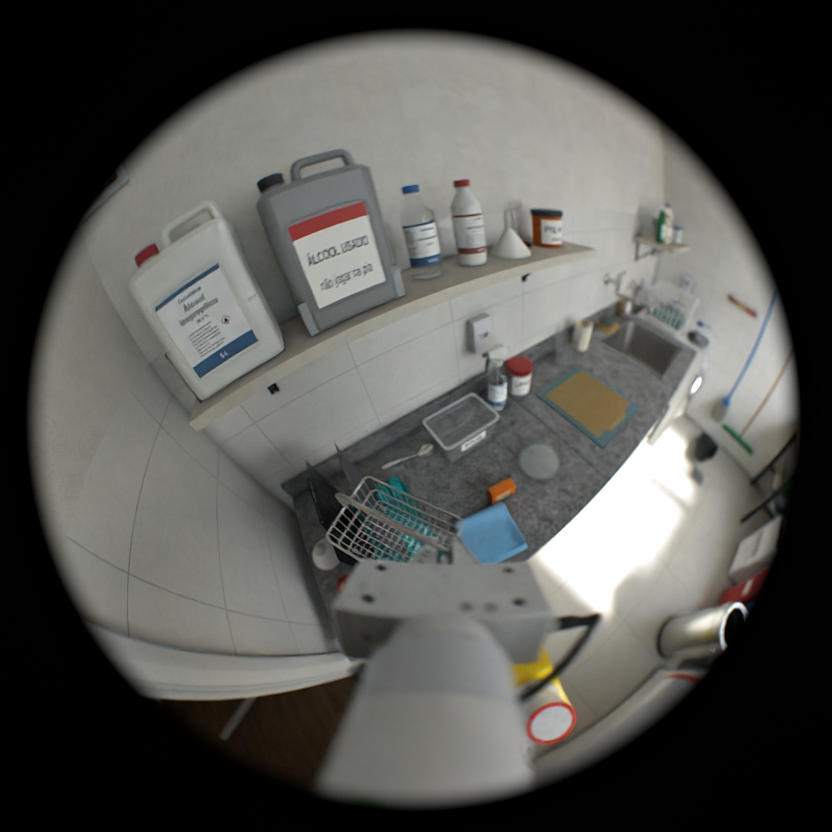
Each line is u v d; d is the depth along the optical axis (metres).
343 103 0.268
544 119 0.405
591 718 0.536
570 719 0.250
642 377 0.861
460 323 0.779
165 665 0.121
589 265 0.900
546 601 0.125
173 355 0.304
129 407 0.294
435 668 0.076
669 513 1.139
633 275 1.144
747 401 0.890
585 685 0.694
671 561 0.946
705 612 0.479
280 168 0.321
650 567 0.988
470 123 0.384
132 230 0.222
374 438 0.860
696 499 1.101
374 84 0.252
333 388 0.702
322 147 0.327
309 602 0.598
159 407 0.392
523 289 0.813
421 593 0.148
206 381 0.360
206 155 0.223
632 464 1.459
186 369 0.329
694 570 0.829
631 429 0.724
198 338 0.315
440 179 0.474
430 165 0.441
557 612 1.032
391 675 0.076
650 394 0.794
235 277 0.299
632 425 0.733
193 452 0.467
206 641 0.219
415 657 0.084
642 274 1.201
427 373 0.837
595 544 1.213
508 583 0.151
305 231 0.311
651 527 1.139
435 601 0.139
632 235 0.920
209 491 0.465
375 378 0.752
